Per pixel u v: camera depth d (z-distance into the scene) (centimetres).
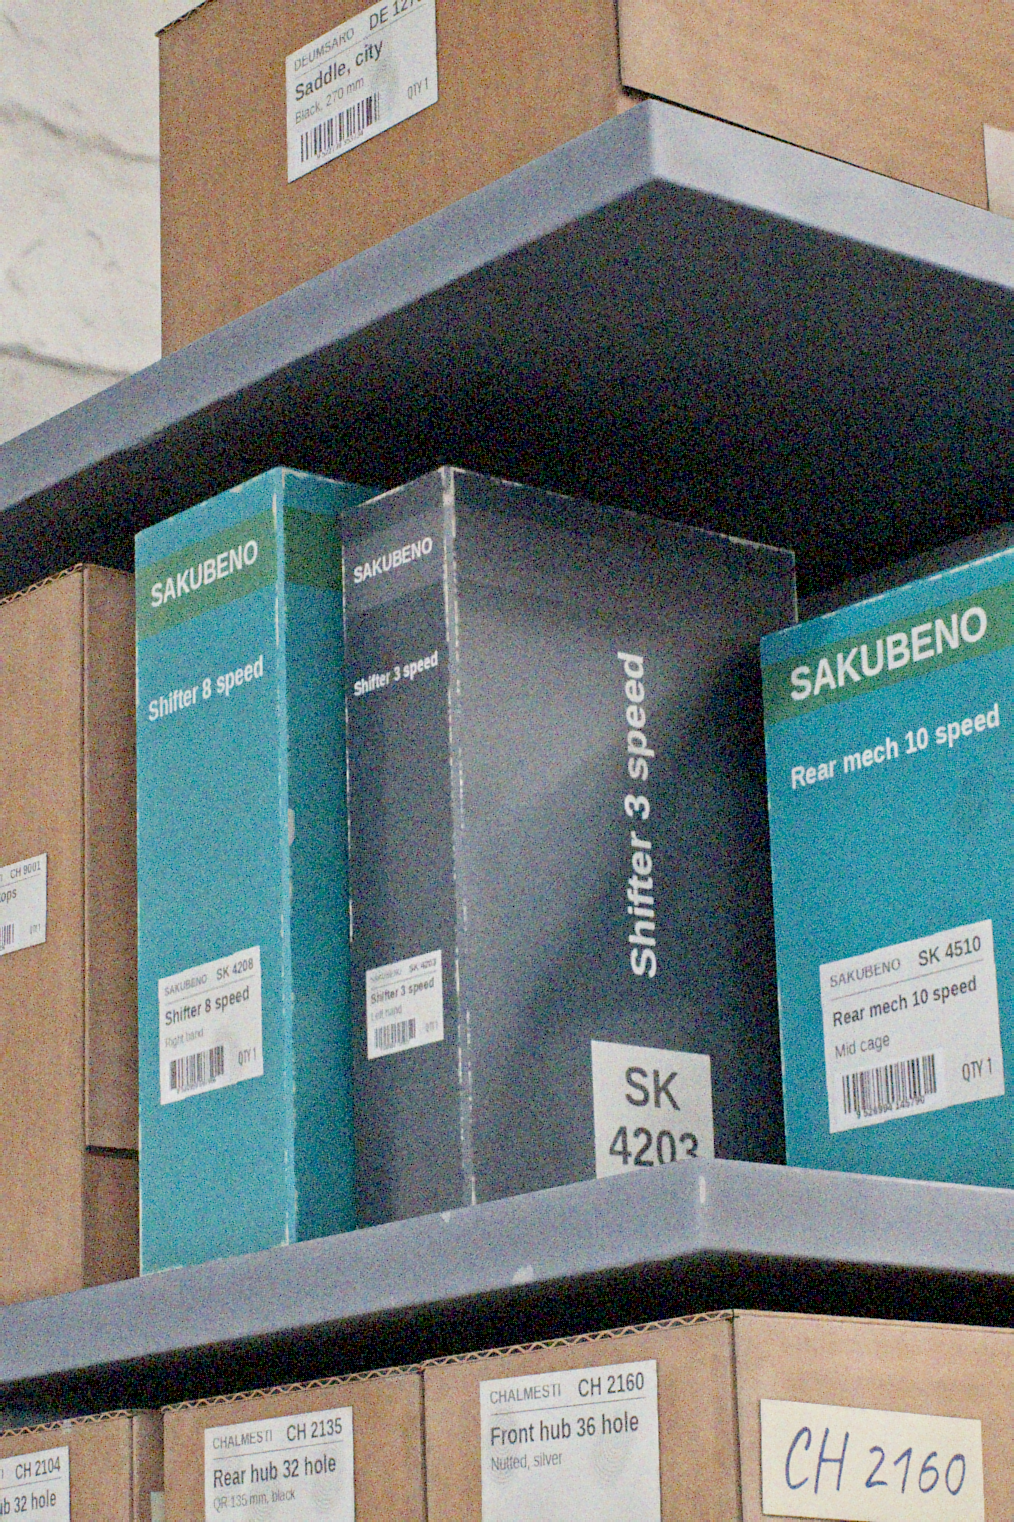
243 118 101.5
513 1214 83.1
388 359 94.6
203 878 95.8
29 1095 101.2
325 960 93.3
